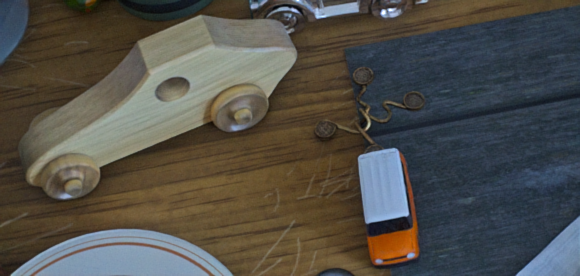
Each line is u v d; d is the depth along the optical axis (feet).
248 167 1.996
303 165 1.978
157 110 1.933
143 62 1.851
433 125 1.976
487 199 1.862
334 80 2.088
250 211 1.936
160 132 1.996
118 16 2.290
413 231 1.763
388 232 1.768
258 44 1.912
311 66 2.119
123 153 2.004
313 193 1.938
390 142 1.968
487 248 1.804
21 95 2.196
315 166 1.973
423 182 1.904
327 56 2.128
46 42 2.278
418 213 1.868
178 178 2.006
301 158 1.988
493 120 1.961
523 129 1.939
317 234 1.885
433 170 1.916
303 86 2.092
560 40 2.050
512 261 1.781
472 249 1.808
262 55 1.921
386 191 1.777
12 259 1.953
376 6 2.111
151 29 2.251
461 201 1.868
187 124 2.009
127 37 2.247
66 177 1.940
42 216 2.001
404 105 2.002
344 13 2.140
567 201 1.833
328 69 2.107
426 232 1.842
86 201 2.006
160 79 1.860
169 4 2.192
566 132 1.920
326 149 1.992
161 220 1.955
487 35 2.086
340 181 1.944
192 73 1.883
